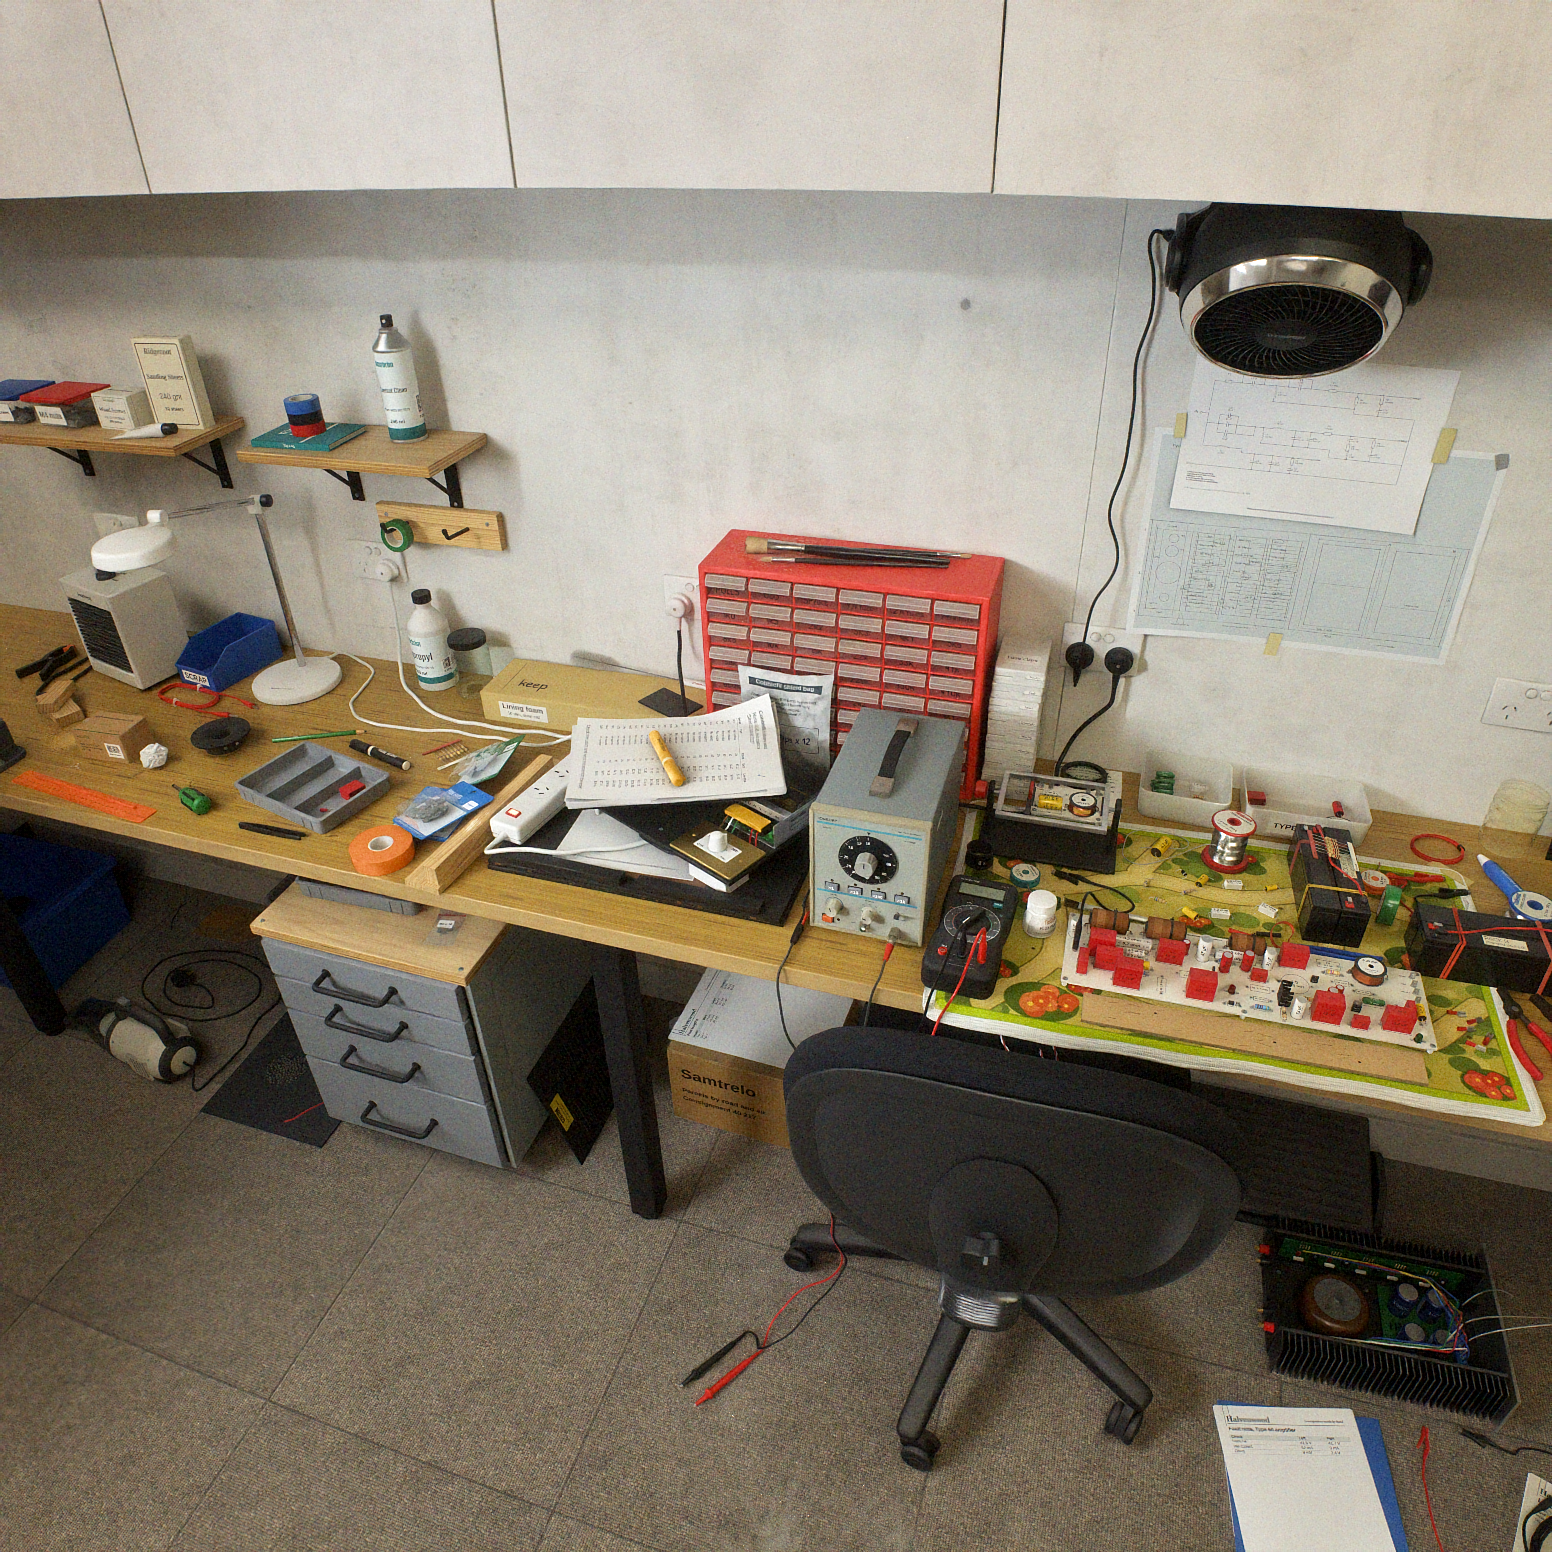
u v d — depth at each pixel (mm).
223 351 1828
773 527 1693
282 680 1986
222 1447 1604
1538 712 1470
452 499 1843
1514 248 1205
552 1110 1970
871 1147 1139
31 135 1402
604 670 1922
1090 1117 986
